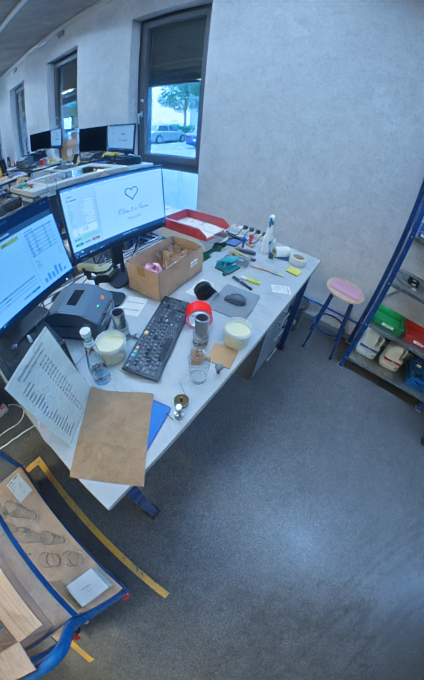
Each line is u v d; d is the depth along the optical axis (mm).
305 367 2080
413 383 1775
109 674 479
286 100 1445
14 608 214
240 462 1497
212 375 926
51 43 1872
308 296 2391
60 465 1345
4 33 1144
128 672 515
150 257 1294
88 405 779
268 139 1734
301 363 2108
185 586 952
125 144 2165
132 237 1159
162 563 1035
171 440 742
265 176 1955
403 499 1274
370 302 1982
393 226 1568
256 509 1290
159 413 797
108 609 795
